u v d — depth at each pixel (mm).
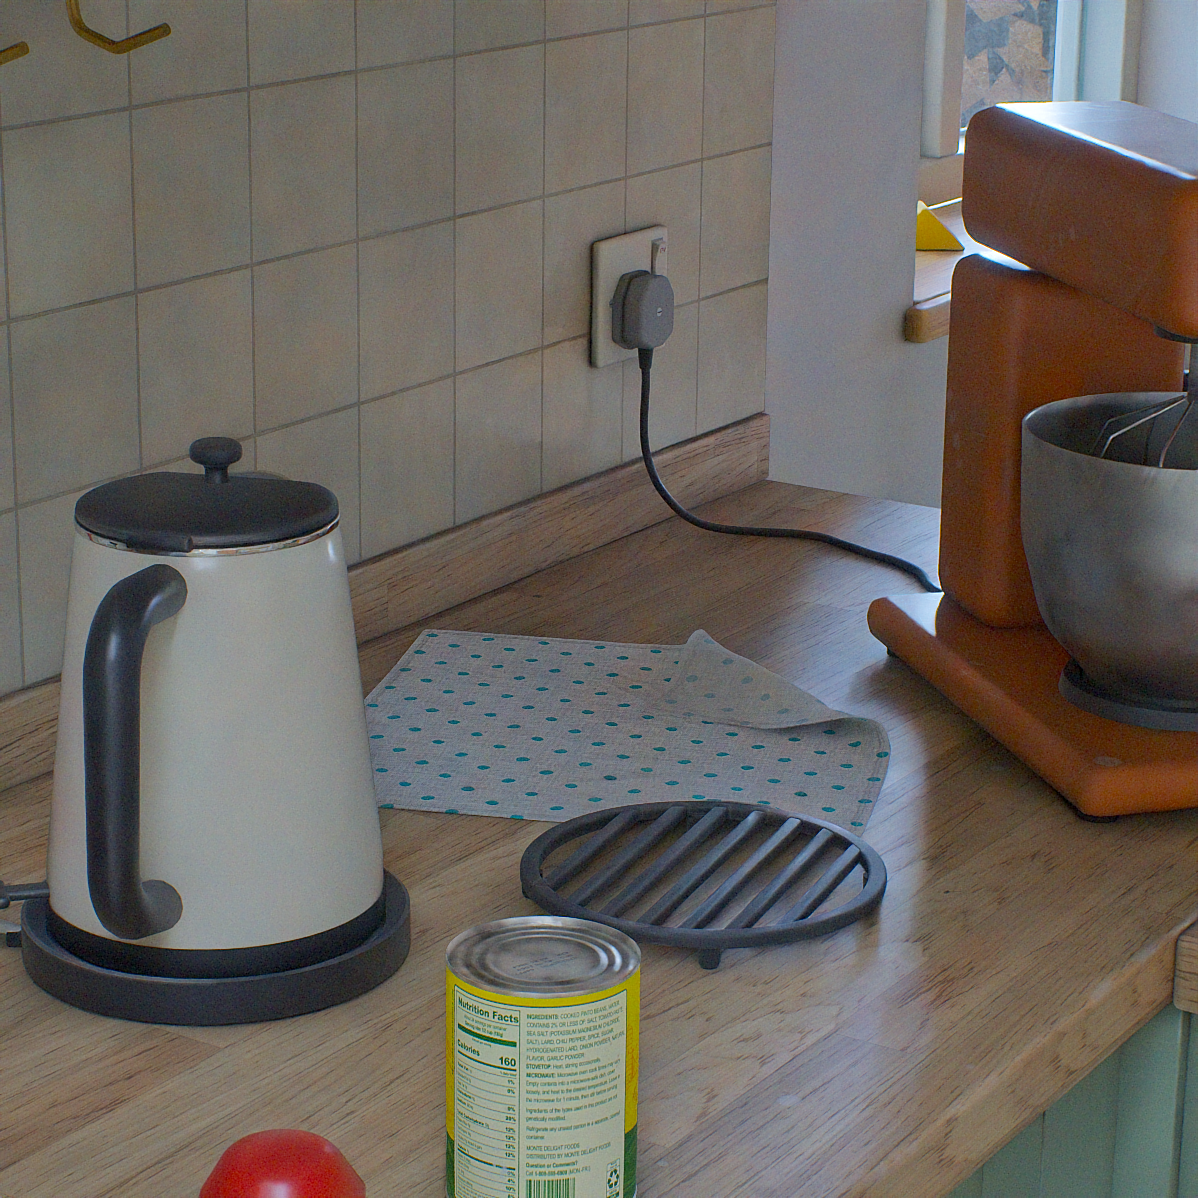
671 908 1477
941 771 1710
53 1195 1224
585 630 1952
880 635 1896
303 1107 1302
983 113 1821
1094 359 1814
